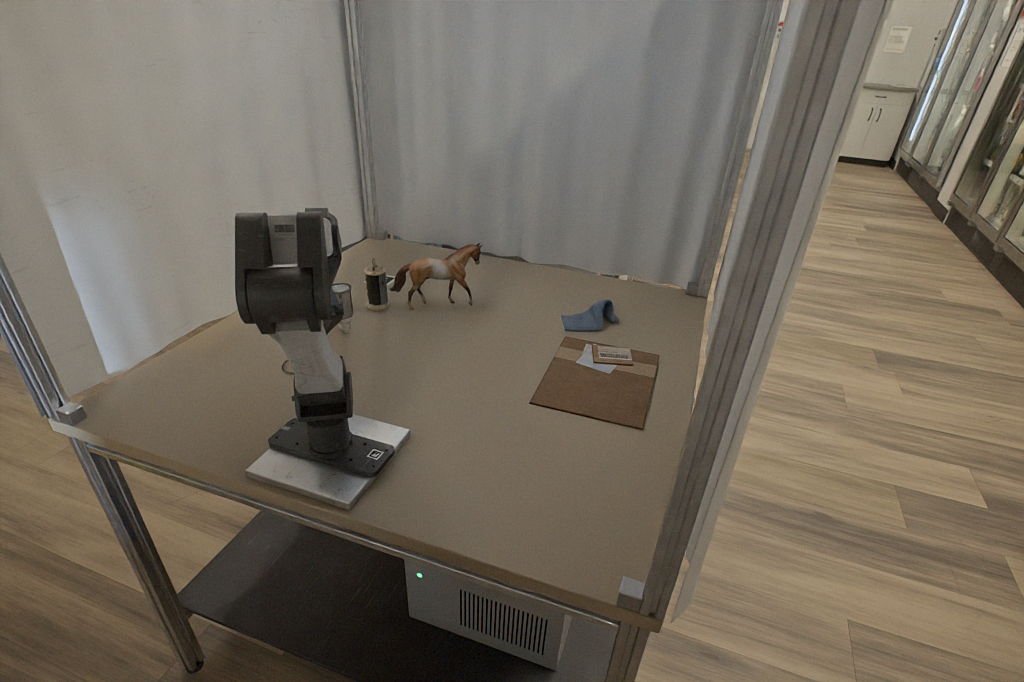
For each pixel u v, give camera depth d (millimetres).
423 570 1193
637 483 897
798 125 395
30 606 1531
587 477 904
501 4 1371
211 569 1390
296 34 1333
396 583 1380
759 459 2185
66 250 955
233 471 879
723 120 1329
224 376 1098
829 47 362
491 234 1691
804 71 373
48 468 1973
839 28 356
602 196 1515
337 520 822
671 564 639
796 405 2508
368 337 1252
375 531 804
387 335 1264
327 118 1514
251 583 1362
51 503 1840
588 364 1189
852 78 410
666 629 1557
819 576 1731
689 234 1494
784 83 385
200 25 1111
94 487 1060
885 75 6796
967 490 2089
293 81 1360
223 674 1400
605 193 1508
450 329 1301
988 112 4651
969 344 3080
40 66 863
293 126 1395
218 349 1182
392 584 1377
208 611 1295
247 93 1240
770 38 1187
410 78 1527
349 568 1411
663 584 669
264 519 1531
